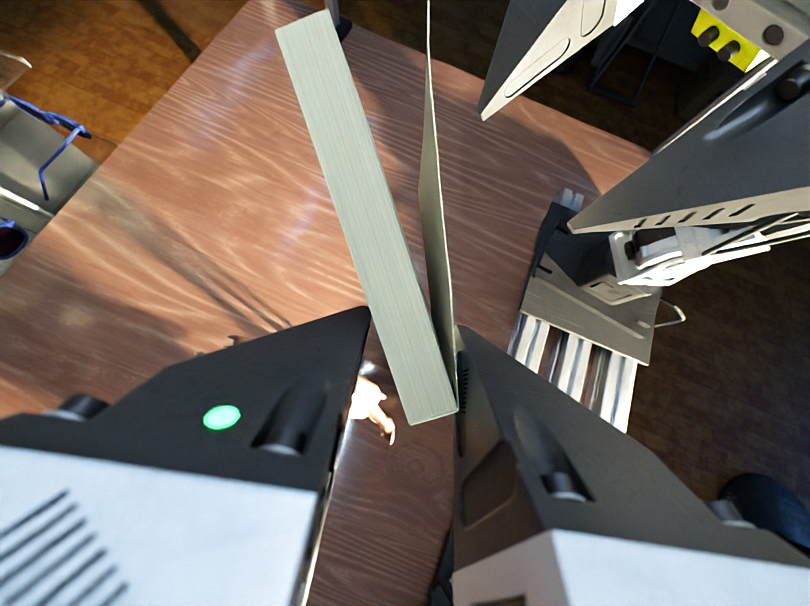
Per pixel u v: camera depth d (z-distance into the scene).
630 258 0.383
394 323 0.076
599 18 0.115
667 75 1.975
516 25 0.115
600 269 0.420
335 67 0.070
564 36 0.114
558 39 0.114
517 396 0.063
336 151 0.072
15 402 0.397
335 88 0.070
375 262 0.074
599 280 0.433
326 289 0.484
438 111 0.609
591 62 1.746
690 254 0.307
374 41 0.641
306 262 0.493
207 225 0.491
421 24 1.851
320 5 1.800
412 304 0.075
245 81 0.576
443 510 0.418
